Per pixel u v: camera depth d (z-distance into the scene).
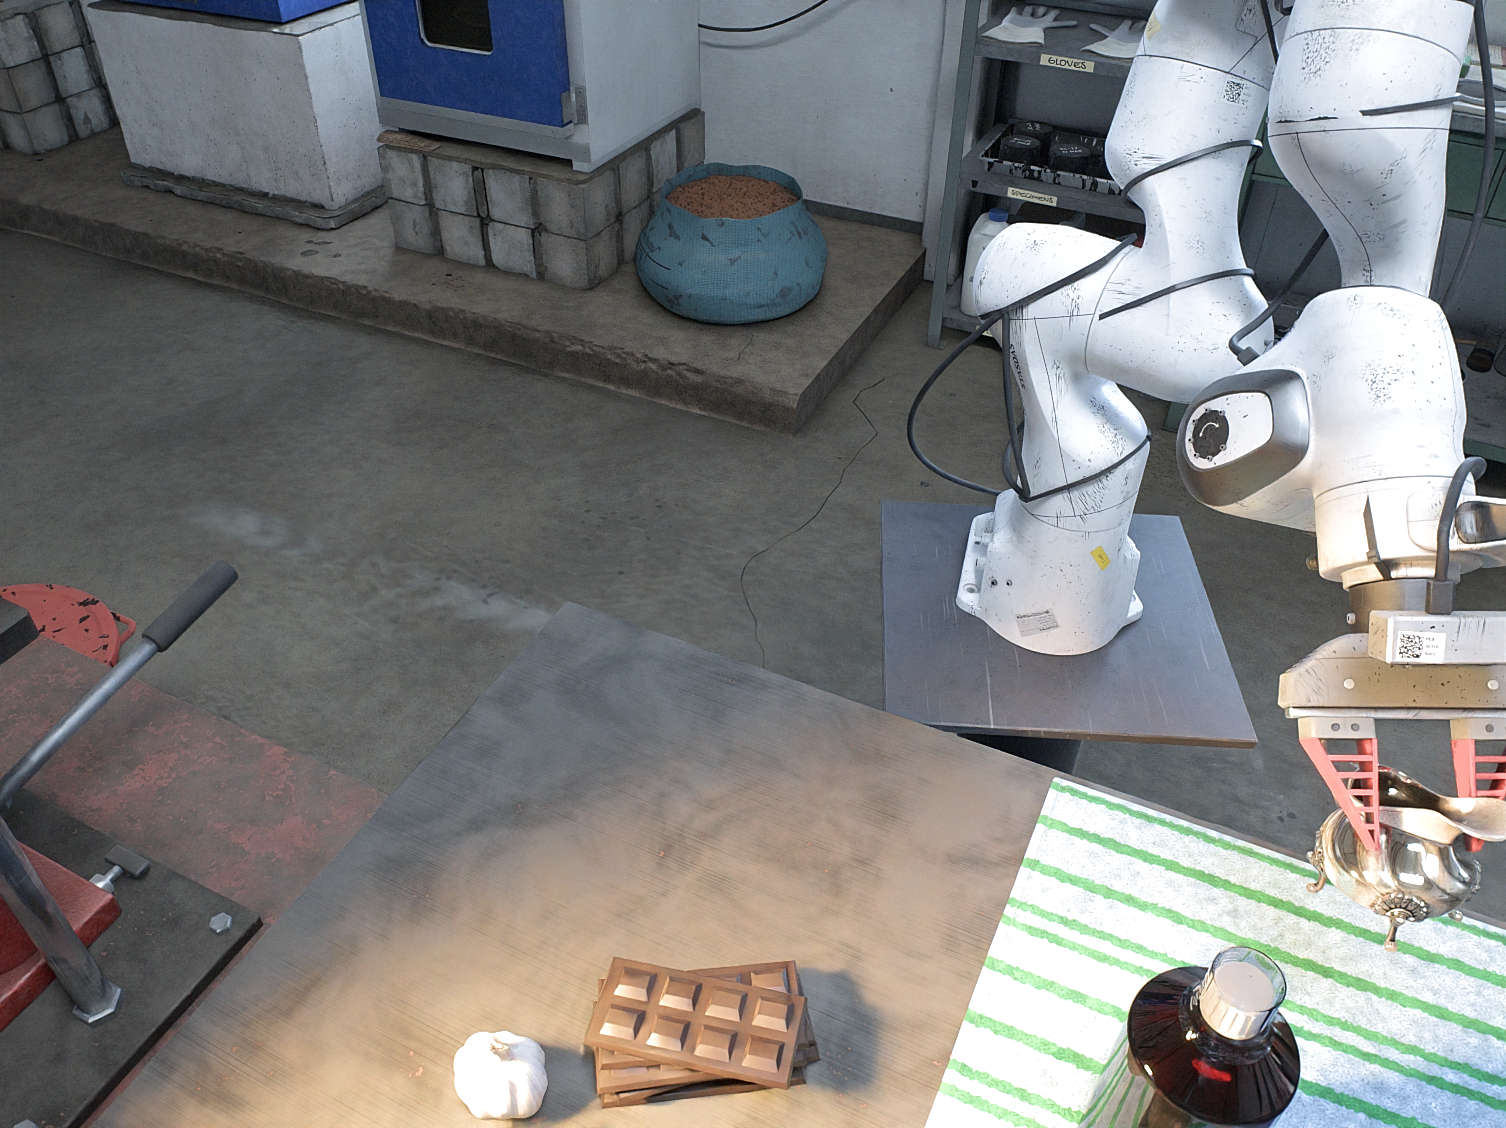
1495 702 0.638
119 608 2.258
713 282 2.867
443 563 2.381
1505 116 2.124
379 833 0.881
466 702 2.076
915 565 1.220
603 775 0.929
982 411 2.868
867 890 0.847
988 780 0.930
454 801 0.906
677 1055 0.703
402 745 1.994
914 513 1.291
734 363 2.831
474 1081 0.690
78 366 2.997
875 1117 0.716
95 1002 0.910
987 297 0.978
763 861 0.866
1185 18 0.851
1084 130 3.040
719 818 0.897
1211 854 0.870
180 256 3.401
